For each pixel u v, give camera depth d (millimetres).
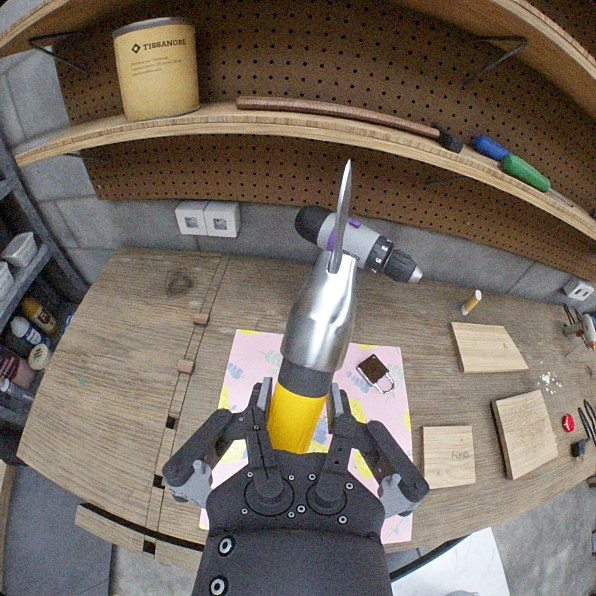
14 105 240
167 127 217
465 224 460
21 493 277
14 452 355
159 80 194
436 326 555
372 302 581
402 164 383
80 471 276
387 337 524
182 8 181
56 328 798
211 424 127
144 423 361
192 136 363
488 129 293
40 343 693
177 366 424
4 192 348
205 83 288
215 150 387
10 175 349
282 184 441
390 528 288
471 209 428
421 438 386
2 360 496
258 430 123
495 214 424
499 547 696
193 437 115
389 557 573
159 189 451
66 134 258
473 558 313
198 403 401
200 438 115
